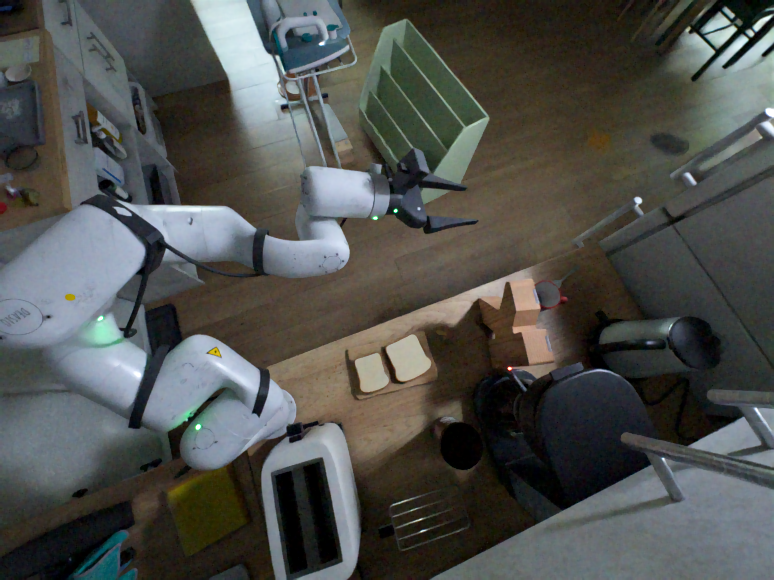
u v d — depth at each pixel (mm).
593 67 2383
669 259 774
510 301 666
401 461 735
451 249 1895
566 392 468
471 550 688
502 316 713
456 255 1884
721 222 647
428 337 822
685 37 2521
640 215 837
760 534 162
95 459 1144
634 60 2422
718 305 706
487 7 2536
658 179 2101
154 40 1849
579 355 822
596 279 887
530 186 2047
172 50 1935
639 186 2079
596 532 208
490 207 1990
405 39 1671
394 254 1872
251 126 2106
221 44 2314
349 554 524
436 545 688
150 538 714
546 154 2127
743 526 170
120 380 389
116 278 321
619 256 907
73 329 317
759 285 623
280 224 1902
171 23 1805
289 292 1781
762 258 604
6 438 904
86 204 308
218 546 714
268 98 2181
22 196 952
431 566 677
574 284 880
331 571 516
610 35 2494
